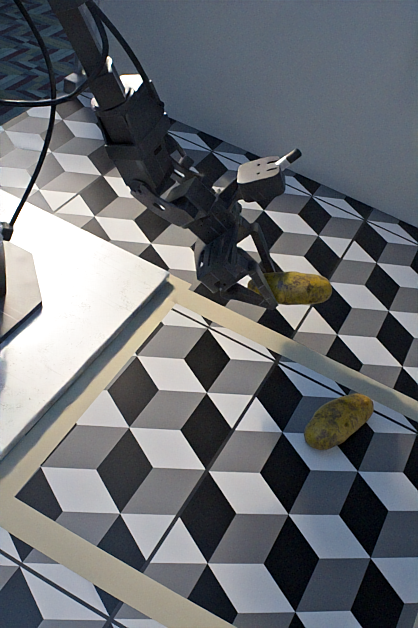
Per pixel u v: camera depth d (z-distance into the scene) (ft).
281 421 2.583
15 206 3.091
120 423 2.437
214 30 3.564
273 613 2.052
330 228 3.525
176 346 2.747
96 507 2.190
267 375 2.732
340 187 3.766
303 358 2.835
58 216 3.172
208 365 2.709
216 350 2.774
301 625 2.040
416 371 2.912
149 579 2.054
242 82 3.667
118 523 2.166
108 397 2.507
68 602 1.957
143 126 2.320
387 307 3.171
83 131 3.722
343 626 2.061
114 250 3.009
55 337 2.596
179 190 2.522
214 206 2.522
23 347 2.531
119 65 3.946
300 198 3.665
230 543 2.192
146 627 1.950
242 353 2.790
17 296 2.664
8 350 2.508
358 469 2.494
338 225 3.558
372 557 2.249
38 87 10.006
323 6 3.241
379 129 3.475
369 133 3.512
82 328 2.654
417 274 3.397
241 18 3.460
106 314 2.731
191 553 2.142
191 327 2.837
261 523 2.264
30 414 2.333
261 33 3.460
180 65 3.772
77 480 2.245
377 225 3.631
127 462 2.331
